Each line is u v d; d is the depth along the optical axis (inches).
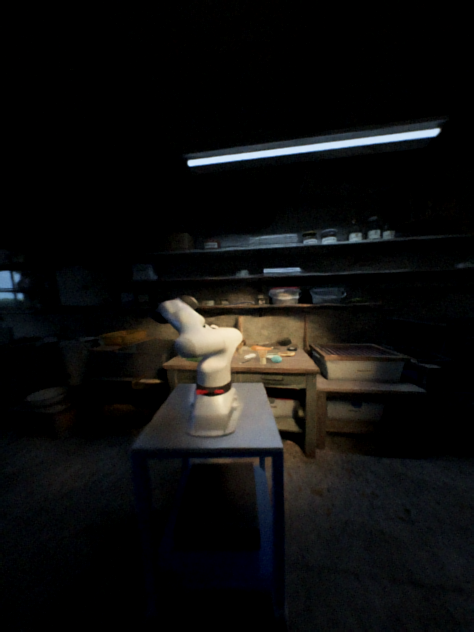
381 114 38.30
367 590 22.71
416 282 57.05
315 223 58.77
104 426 54.65
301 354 49.89
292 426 45.17
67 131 40.78
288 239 51.77
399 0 23.86
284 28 26.10
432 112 38.08
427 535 27.94
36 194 63.32
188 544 22.07
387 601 21.85
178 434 19.72
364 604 21.66
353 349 52.39
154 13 24.56
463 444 45.52
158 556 22.08
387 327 59.68
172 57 28.94
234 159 38.64
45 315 75.78
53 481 37.73
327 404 48.51
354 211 56.93
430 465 39.86
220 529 21.99
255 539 21.96
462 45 28.17
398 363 42.77
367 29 26.35
